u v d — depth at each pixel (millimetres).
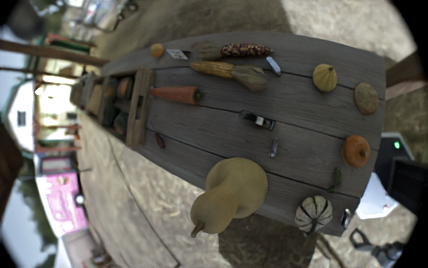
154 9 1835
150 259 2036
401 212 323
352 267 485
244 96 425
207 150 496
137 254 2335
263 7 961
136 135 634
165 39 1623
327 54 277
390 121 465
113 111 736
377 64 183
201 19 1327
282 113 367
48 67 2977
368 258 415
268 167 390
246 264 1082
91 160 3438
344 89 262
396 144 331
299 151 343
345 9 541
